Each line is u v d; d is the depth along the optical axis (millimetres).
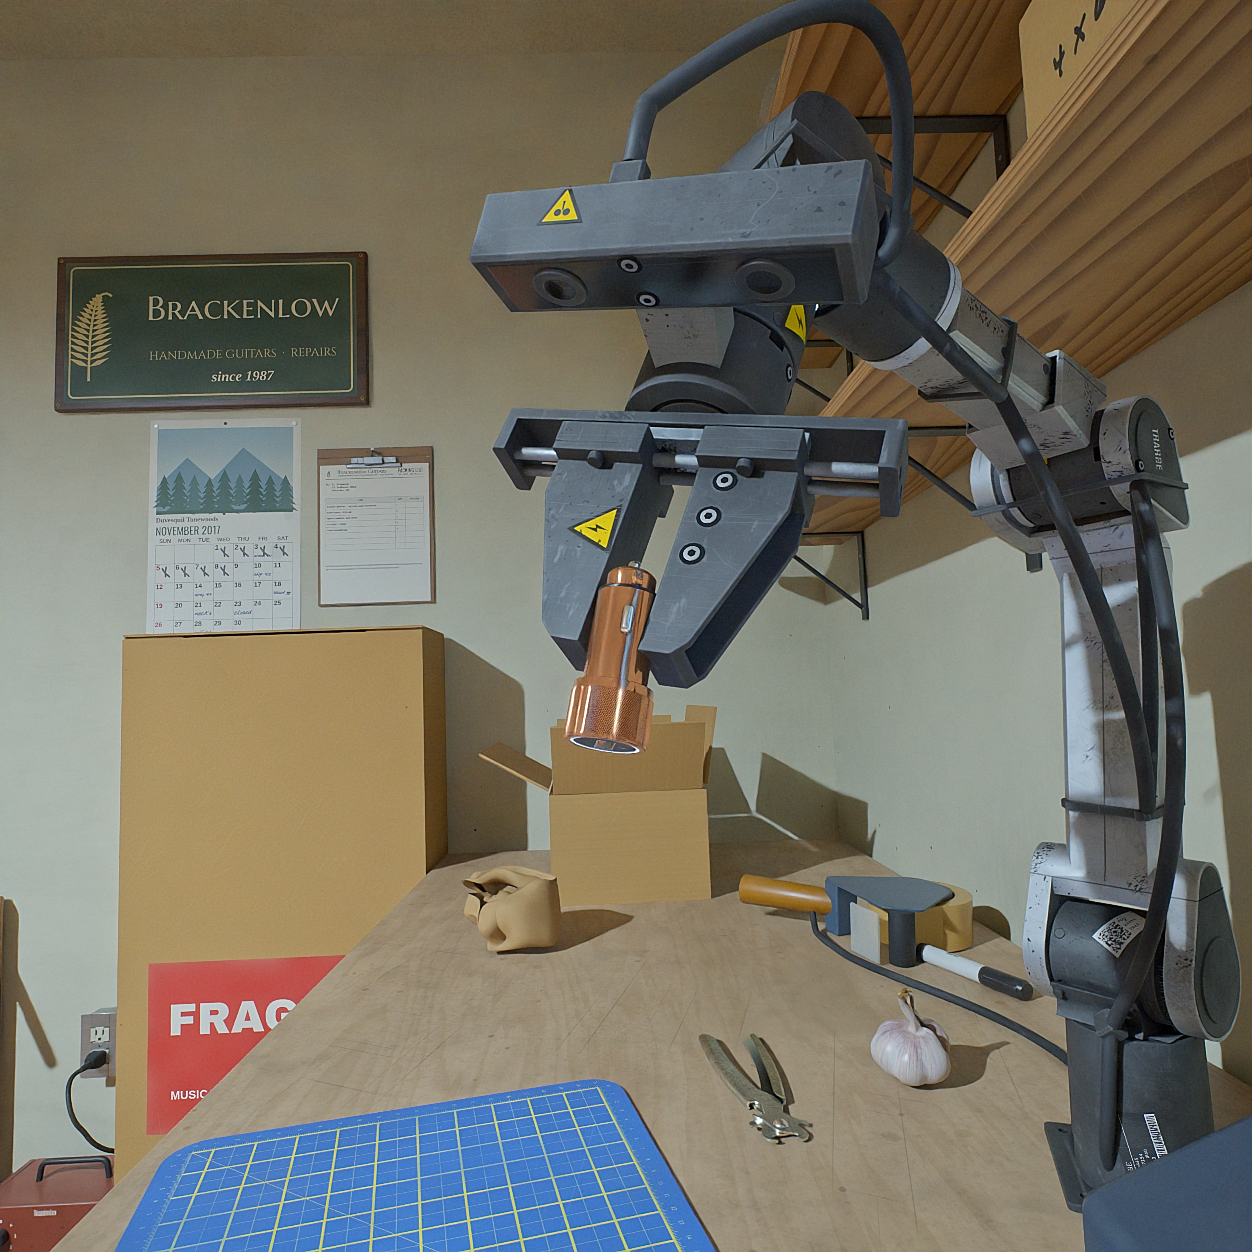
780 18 266
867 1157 504
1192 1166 270
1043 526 521
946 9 748
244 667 1422
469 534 1669
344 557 1649
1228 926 452
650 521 304
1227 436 595
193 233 1706
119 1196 491
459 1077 631
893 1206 455
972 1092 579
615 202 252
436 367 1696
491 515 1673
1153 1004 441
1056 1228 432
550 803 1147
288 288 1683
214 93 1733
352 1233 445
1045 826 861
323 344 1675
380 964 912
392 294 1707
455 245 1719
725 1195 471
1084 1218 277
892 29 276
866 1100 573
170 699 1414
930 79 834
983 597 984
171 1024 1369
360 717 1420
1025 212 473
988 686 979
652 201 247
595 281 263
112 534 1650
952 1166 491
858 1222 443
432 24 1676
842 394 780
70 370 1657
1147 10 342
